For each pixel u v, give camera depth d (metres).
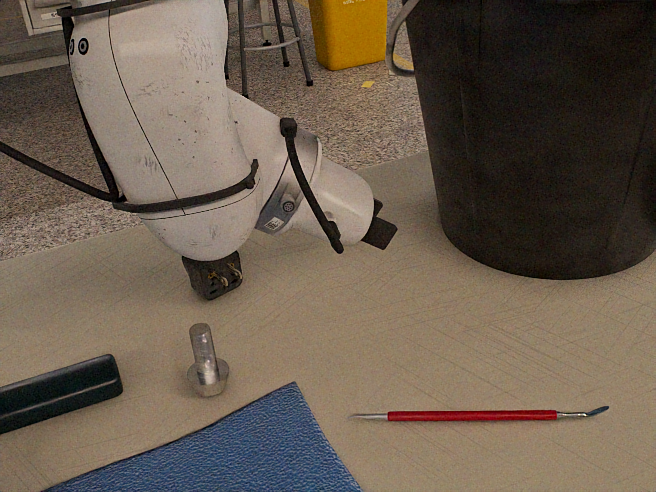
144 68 0.384
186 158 0.420
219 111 0.416
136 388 0.599
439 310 0.654
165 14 0.389
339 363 0.607
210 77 0.406
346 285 0.695
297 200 0.512
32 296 0.716
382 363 0.603
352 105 3.045
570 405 0.550
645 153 0.596
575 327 0.623
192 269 0.679
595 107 0.563
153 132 0.406
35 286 0.730
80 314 0.687
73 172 2.711
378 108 3.000
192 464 0.523
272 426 0.547
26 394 0.573
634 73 0.546
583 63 0.541
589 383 0.568
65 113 3.196
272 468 0.516
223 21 0.435
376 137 2.775
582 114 0.568
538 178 0.614
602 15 0.517
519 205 0.638
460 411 0.544
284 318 0.661
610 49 0.533
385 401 0.567
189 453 0.531
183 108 0.401
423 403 0.563
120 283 0.724
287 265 0.730
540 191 0.621
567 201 0.621
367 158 2.637
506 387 0.571
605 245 0.653
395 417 0.546
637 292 0.656
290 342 0.633
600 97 0.557
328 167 0.536
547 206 0.629
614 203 0.623
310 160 0.513
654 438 0.519
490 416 0.540
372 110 2.988
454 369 0.591
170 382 0.602
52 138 2.983
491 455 0.517
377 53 3.424
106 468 0.525
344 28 3.299
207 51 0.403
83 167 2.740
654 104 0.567
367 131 2.825
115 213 2.435
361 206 0.534
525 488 0.492
